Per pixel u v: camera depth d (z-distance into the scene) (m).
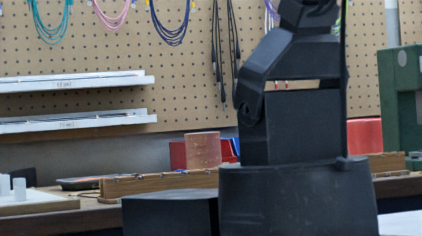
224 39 2.357
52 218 1.565
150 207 0.905
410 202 1.827
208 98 2.340
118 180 1.654
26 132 2.192
